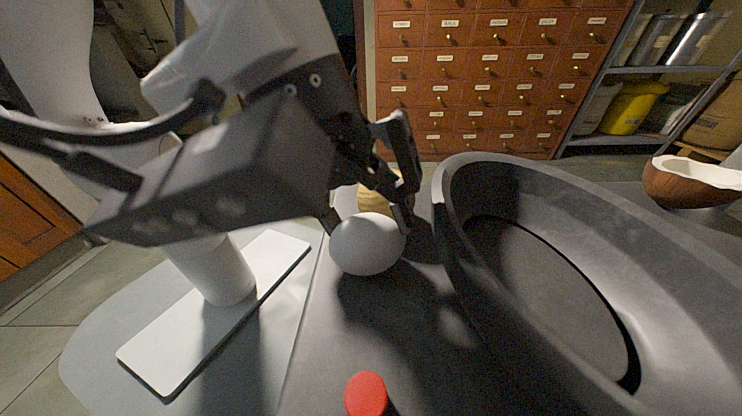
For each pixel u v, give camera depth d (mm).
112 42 1043
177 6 142
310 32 125
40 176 815
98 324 423
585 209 208
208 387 344
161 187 73
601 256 194
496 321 117
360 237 195
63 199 874
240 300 445
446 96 1361
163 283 493
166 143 277
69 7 215
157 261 935
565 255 217
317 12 128
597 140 1580
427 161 1643
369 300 211
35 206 803
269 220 75
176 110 86
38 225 814
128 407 326
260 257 535
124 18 1224
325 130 164
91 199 960
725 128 1378
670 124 1640
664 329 147
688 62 1322
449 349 177
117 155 246
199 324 410
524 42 1196
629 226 178
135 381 351
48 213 834
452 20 1139
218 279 392
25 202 783
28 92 217
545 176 233
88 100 261
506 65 1261
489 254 219
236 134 62
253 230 627
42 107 224
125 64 1096
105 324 423
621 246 183
